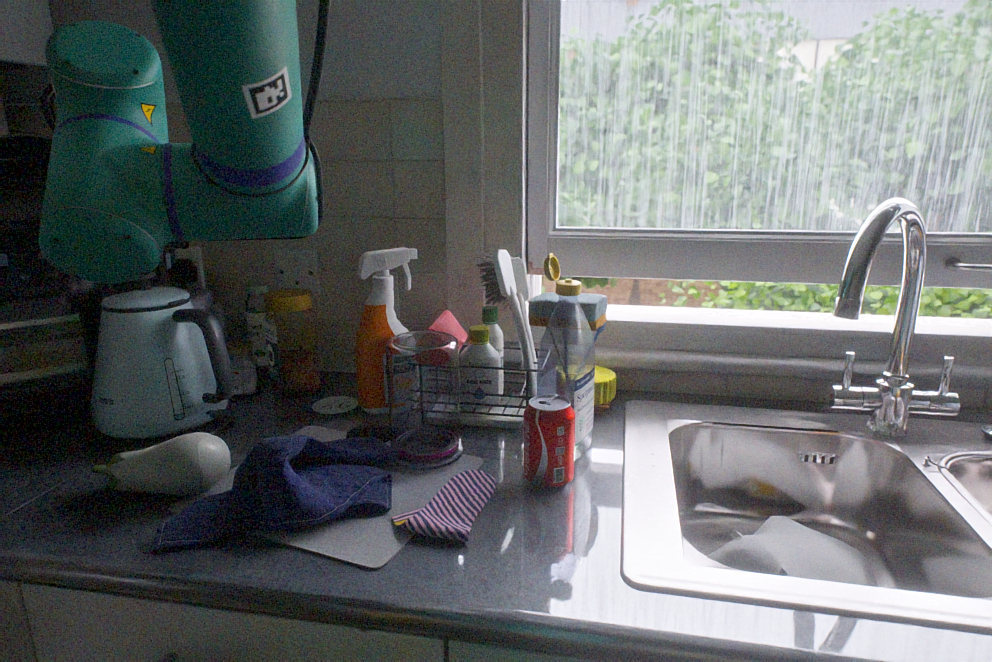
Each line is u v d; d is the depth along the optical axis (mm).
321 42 554
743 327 1098
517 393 1143
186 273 1239
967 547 735
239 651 694
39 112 1246
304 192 658
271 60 477
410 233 1167
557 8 1074
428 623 611
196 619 693
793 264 1096
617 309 1424
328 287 1226
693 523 1026
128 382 910
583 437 898
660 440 949
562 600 617
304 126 640
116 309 911
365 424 994
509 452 919
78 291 957
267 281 1248
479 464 878
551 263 878
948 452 910
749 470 1017
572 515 760
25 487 834
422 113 1106
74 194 585
